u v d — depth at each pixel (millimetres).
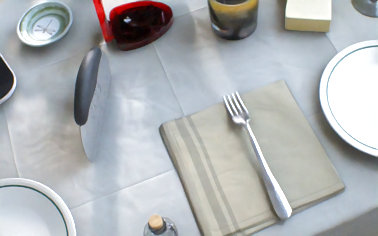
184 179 740
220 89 811
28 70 863
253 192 722
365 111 762
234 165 745
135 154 769
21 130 807
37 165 774
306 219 698
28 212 730
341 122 748
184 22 882
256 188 725
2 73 843
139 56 856
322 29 843
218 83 816
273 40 848
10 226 722
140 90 823
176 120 786
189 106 801
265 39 850
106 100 820
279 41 846
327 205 704
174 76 830
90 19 906
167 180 744
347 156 737
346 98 775
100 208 732
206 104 800
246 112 775
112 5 917
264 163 728
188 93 812
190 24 879
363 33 840
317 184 718
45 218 722
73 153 779
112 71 846
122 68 847
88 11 915
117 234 711
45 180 761
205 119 783
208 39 860
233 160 749
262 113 782
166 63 844
